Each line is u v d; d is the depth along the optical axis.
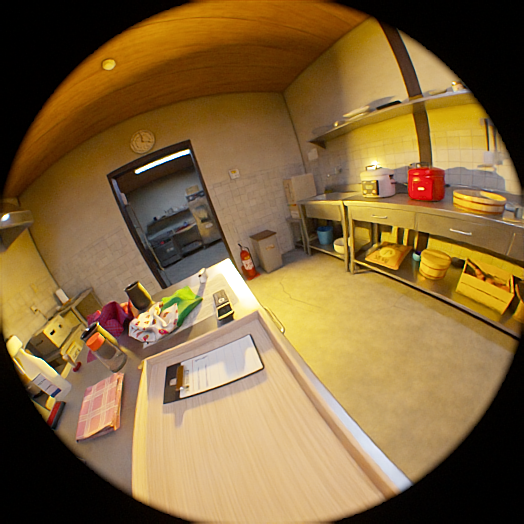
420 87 0.432
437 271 0.786
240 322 0.300
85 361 0.273
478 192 0.417
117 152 1.149
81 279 1.336
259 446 0.110
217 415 0.152
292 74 1.194
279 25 0.453
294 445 0.104
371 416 0.484
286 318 1.343
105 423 0.116
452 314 0.678
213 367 0.224
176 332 0.336
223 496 0.057
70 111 0.429
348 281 1.497
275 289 1.775
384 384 0.598
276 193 2.152
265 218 2.210
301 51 0.785
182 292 0.485
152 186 3.601
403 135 0.814
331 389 0.706
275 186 2.110
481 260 0.580
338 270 1.715
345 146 1.409
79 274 1.309
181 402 0.173
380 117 0.812
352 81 0.839
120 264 1.564
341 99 1.071
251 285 1.995
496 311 0.343
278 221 2.310
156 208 3.853
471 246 0.647
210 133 1.532
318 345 1.009
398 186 1.101
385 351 0.764
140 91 0.769
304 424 0.123
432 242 1.000
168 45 0.428
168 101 1.125
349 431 0.102
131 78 0.567
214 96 1.346
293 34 0.556
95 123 0.775
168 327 0.335
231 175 1.809
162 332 0.318
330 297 1.394
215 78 1.034
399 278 1.025
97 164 1.077
